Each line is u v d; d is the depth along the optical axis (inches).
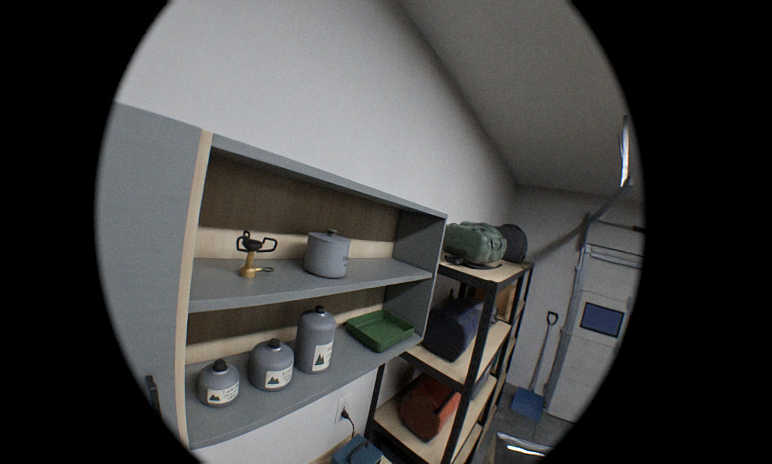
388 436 46.49
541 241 126.69
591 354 102.38
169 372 11.88
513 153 92.73
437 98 51.76
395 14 37.40
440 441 45.98
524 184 134.75
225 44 20.44
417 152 48.71
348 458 35.92
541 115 59.75
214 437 14.99
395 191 44.89
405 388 61.43
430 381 51.46
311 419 36.81
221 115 21.43
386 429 47.10
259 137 24.60
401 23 38.88
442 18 38.90
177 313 12.72
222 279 18.06
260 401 19.89
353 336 35.21
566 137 66.52
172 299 11.82
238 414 17.83
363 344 33.91
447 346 45.59
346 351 31.25
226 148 13.67
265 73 23.87
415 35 42.37
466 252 45.78
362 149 36.52
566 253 118.16
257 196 24.66
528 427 100.96
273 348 23.04
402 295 43.43
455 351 44.71
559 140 69.90
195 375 20.16
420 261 41.89
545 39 35.85
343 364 28.41
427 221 41.83
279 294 18.51
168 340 11.79
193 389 18.54
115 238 9.45
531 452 46.49
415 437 46.17
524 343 125.85
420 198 52.55
